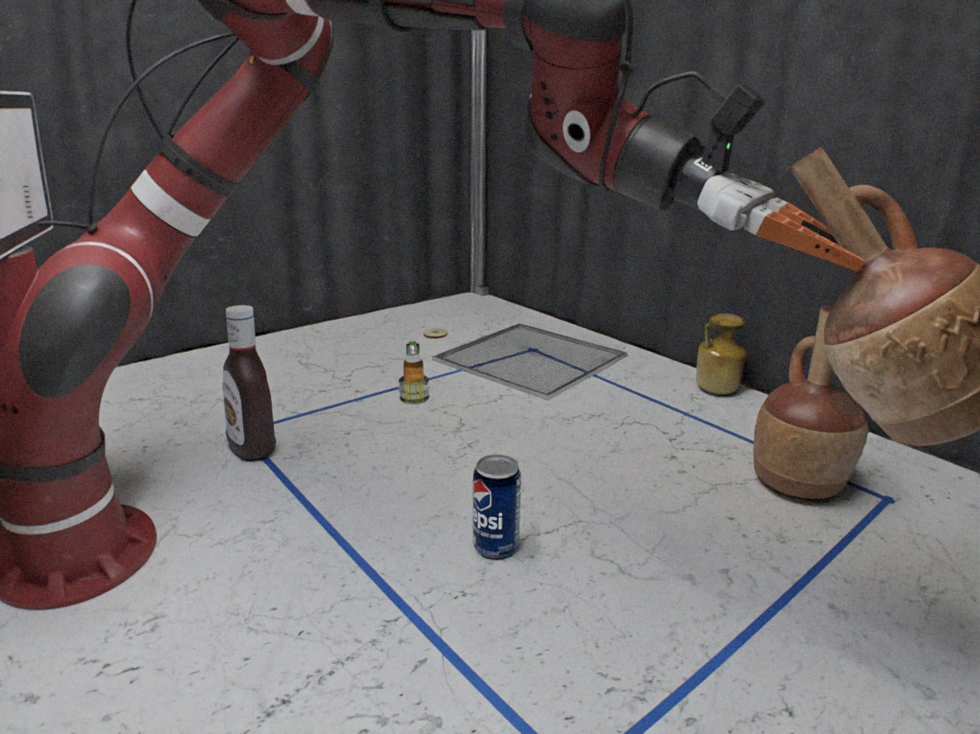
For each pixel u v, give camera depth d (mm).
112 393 1217
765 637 666
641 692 602
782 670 623
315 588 732
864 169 1027
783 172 1144
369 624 682
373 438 1074
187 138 777
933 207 960
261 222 1478
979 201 912
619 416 1166
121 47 1169
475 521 782
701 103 1239
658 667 631
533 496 922
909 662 623
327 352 1443
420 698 593
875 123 994
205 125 778
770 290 1223
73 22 1094
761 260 1224
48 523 672
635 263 1471
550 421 1144
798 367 908
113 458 988
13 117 619
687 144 593
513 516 772
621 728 564
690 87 1257
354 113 1529
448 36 1625
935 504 897
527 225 1716
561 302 1693
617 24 542
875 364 505
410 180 1686
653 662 637
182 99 1280
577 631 679
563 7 529
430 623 687
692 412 1185
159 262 801
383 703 586
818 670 620
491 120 1738
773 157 1158
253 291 1524
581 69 565
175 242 814
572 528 852
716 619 694
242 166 815
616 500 915
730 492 934
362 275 1680
